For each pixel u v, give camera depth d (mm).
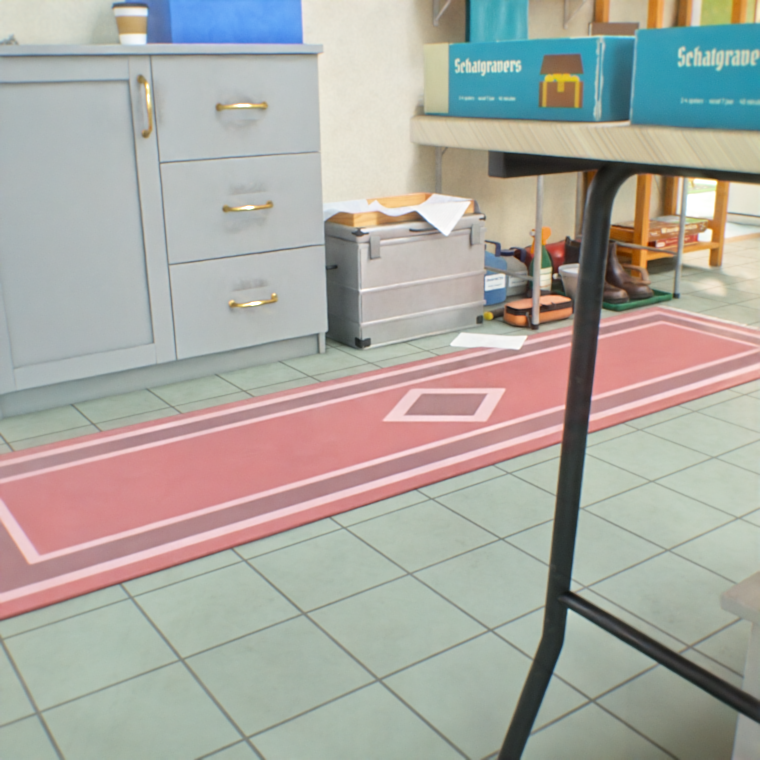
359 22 2917
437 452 1961
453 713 1163
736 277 3603
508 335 2849
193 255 2363
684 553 1540
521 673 1239
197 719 1159
